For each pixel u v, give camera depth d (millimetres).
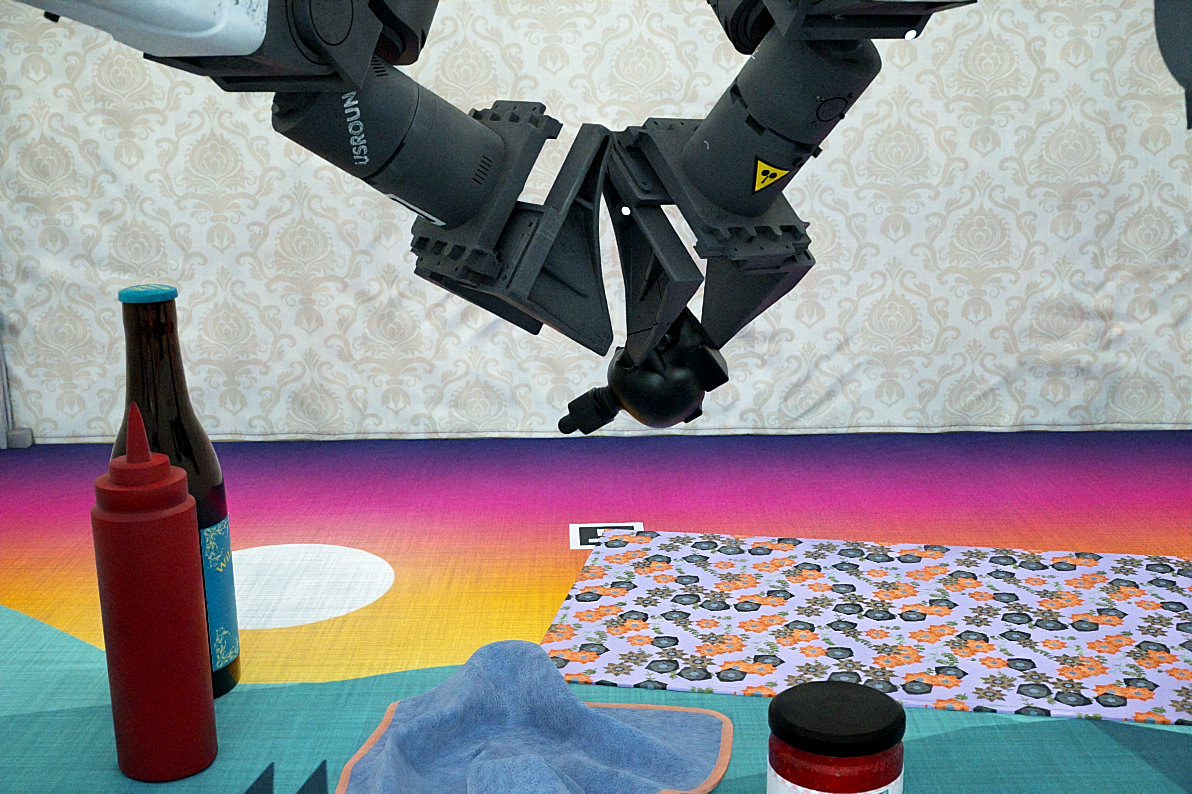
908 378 1441
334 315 1426
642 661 913
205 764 783
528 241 703
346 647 947
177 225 1408
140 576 740
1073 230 1400
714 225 739
